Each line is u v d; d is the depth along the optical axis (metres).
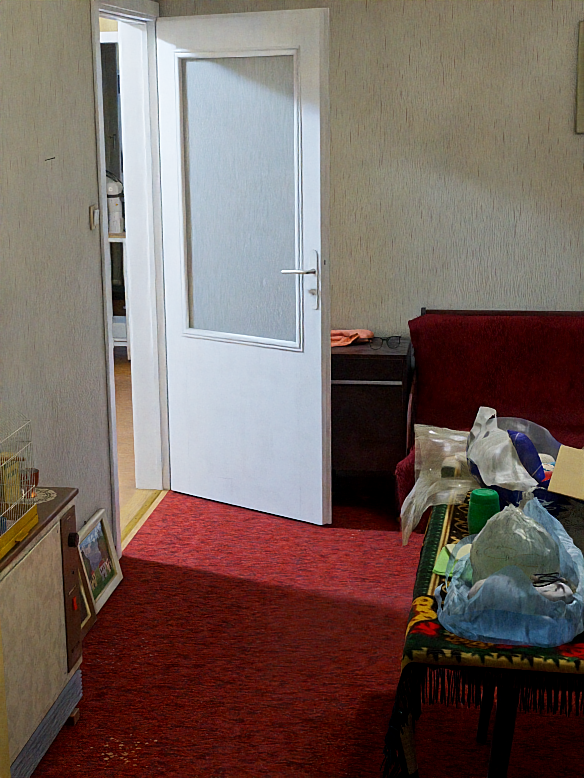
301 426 5.198
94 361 4.566
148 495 5.674
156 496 5.649
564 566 2.515
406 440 5.233
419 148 5.328
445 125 5.294
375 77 5.290
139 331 5.609
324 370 5.102
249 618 4.332
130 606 4.445
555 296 5.384
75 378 4.349
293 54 4.891
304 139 4.934
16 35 3.726
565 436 4.900
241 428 5.396
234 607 4.426
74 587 3.586
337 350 5.216
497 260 5.384
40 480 4.011
